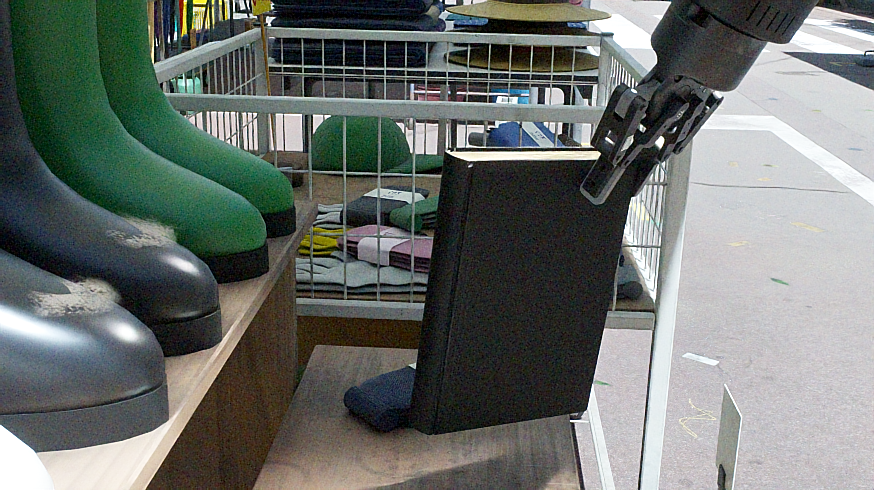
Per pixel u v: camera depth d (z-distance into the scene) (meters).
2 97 0.660
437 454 0.903
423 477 0.865
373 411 0.938
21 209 0.659
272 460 0.887
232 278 0.830
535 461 0.895
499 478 0.866
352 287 1.219
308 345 1.800
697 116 0.804
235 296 0.799
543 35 1.874
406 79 1.992
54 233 0.660
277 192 0.943
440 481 0.859
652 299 1.226
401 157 1.814
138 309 0.669
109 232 0.676
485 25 2.125
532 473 0.875
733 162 4.563
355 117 1.802
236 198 0.838
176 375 0.656
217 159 0.928
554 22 2.065
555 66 2.002
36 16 0.761
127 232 0.684
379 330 1.780
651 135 0.746
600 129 0.739
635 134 0.752
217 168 0.925
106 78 0.902
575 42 1.873
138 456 0.555
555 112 1.104
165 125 0.927
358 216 1.406
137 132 0.916
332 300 1.198
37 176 0.676
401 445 0.918
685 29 0.706
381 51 1.995
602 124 0.736
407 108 1.112
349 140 1.776
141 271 0.667
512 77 1.976
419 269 1.236
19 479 0.429
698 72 0.711
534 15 1.972
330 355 1.108
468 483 0.857
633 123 0.718
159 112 0.930
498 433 0.944
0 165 0.659
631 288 1.210
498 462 0.892
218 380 1.036
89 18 0.796
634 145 0.752
